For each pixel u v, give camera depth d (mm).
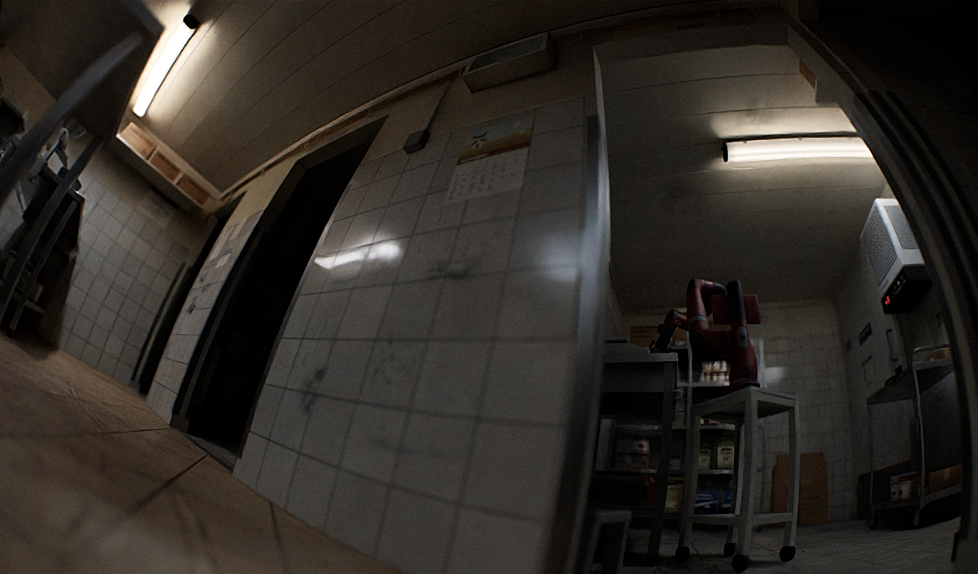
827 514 2000
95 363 2263
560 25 1643
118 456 613
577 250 937
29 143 279
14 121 1193
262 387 1299
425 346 1014
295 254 3325
